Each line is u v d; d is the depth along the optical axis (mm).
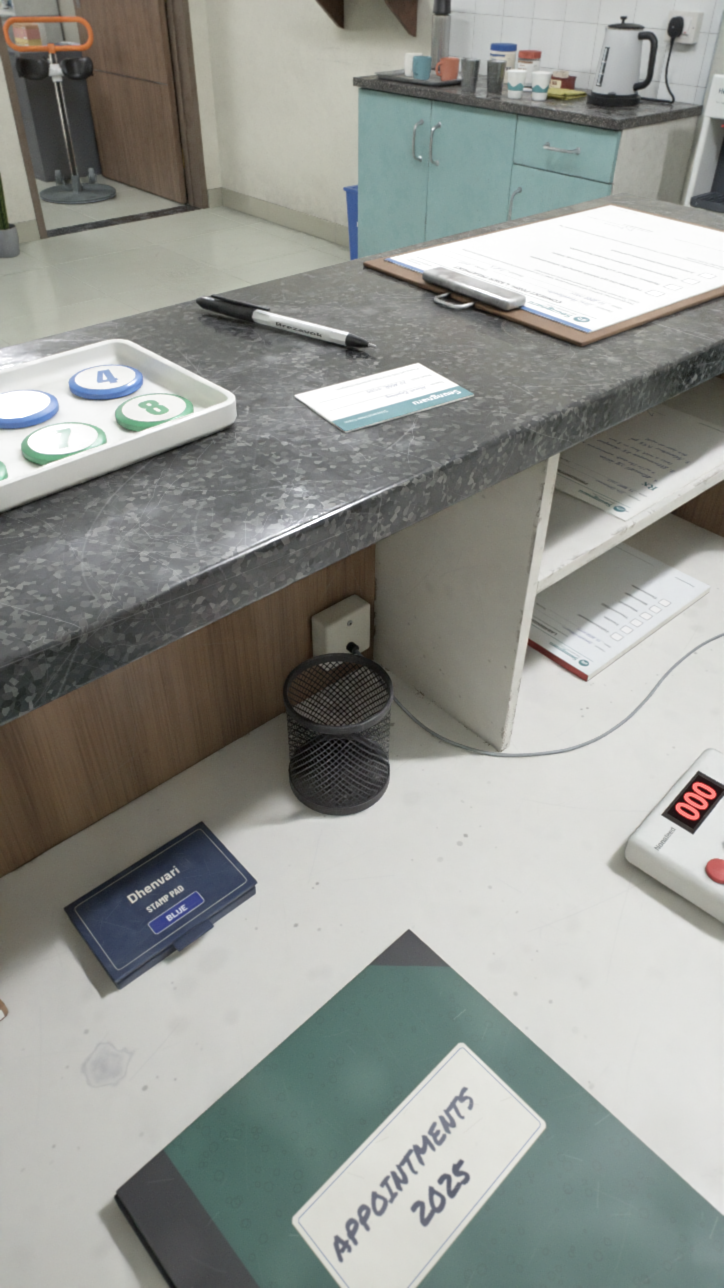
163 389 492
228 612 381
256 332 575
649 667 797
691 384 576
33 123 5411
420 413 480
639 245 732
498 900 603
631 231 766
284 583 396
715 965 566
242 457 437
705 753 674
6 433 447
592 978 558
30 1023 531
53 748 589
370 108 3418
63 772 606
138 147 5290
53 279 4064
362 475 424
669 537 971
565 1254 425
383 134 3424
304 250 4483
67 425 443
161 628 358
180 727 667
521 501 571
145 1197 442
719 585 900
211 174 5064
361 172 3599
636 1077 510
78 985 551
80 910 576
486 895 606
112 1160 473
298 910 595
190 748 687
